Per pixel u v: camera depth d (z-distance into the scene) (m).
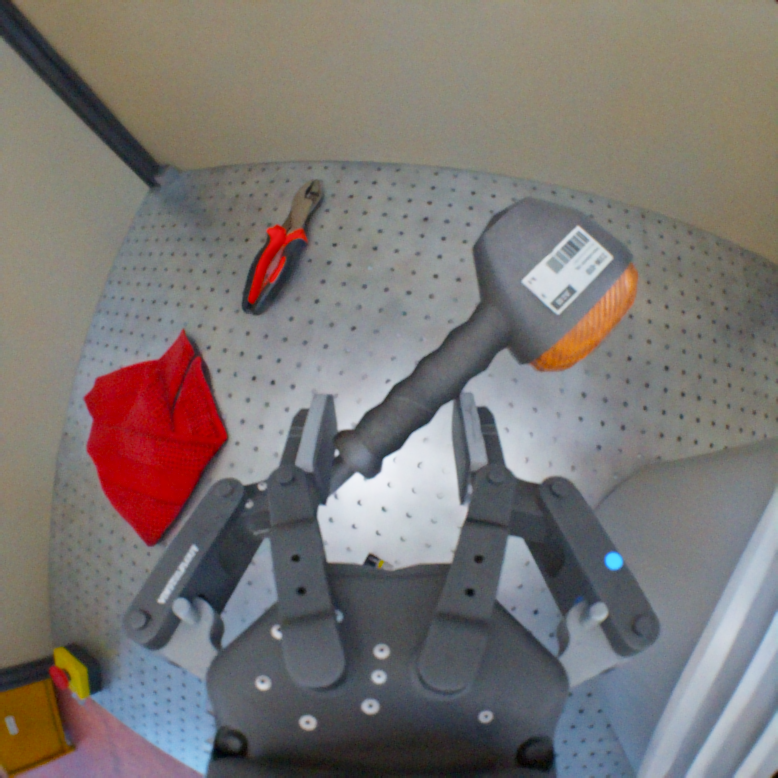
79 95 0.315
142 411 0.427
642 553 0.206
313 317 0.448
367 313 0.438
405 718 0.061
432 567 0.092
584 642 0.075
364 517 0.393
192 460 0.414
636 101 0.260
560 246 0.120
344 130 0.430
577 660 0.071
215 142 0.474
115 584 0.421
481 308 0.135
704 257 0.384
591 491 0.360
